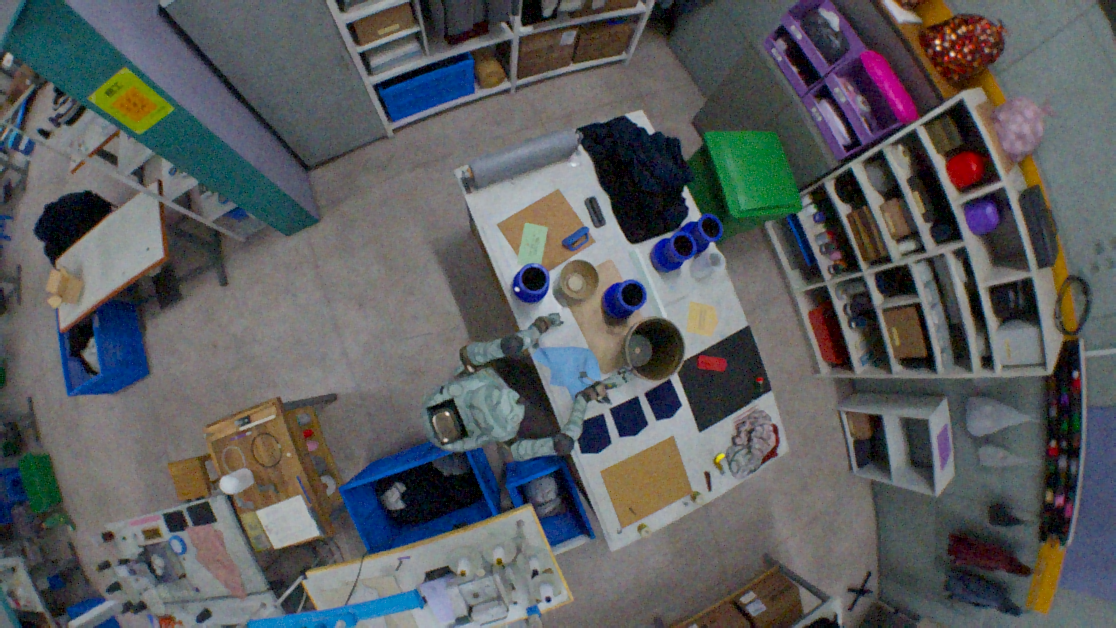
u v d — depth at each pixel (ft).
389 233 8.219
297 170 7.775
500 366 6.933
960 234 3.570
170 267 7.731
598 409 5.161
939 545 4.684
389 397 7.766
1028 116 1.597
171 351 7.893
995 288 2.890
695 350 5.255
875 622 6.536
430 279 8.081
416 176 8.391
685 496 4.959
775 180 5.527
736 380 5.183
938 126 3.078
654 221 5.319
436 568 4.984
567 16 6.730
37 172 8.831
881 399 6.494
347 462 7.583
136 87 2.969
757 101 6.178
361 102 6.957
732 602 6.480
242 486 4.845
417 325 7.958
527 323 5.321
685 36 8.138
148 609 3.982
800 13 4.609
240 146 5.197
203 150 4.557
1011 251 2.803
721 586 7.082
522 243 5.451
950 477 4.475
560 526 6.353
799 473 7.420
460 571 4.142
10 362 7.812
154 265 5.663
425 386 7.795
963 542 3.819
